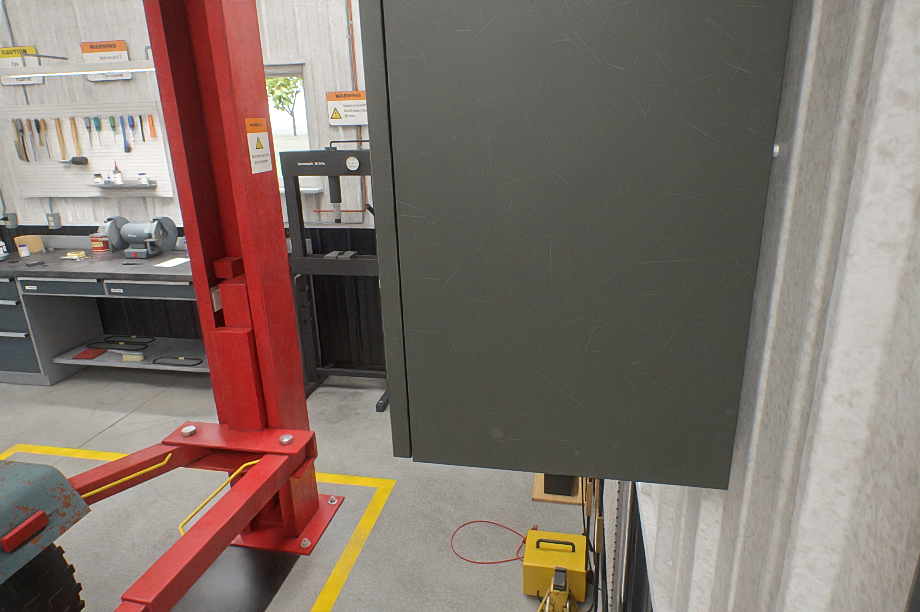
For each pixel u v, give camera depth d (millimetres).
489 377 506
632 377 480
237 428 2432
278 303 2367
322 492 2952
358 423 3605
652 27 398
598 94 418
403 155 460
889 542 278
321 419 3666
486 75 429
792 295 415
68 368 4384
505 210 458
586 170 436
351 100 3745
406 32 430
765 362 463
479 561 2467
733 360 460
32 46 4061
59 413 3843
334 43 3666
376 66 444
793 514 348
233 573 2435
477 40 423
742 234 429
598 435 503
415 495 2907
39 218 4526
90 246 4468
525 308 480
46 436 3564
